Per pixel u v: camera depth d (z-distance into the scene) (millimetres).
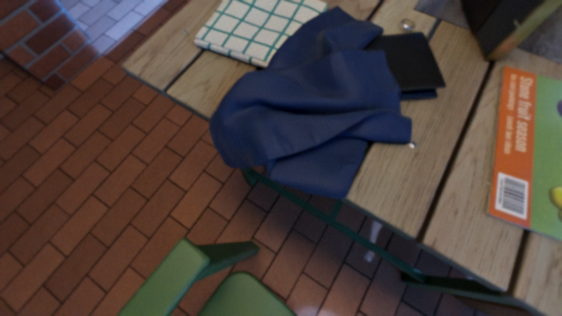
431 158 293
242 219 1002
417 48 329
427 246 258
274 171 289
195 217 1010
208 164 1097
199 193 1048
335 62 299
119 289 917
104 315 887
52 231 1005
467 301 833
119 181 1078
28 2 1020
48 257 967
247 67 352
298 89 308
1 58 1371
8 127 1199
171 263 343
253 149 288
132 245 975
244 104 299
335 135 279
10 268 956
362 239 807
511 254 251
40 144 1159
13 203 1054
